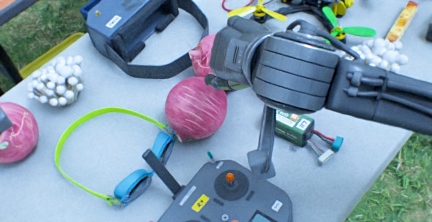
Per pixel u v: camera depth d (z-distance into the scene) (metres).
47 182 0.770
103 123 0.830
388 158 0.739
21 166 0.795
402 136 0.748
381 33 0.884
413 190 1.481
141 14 0.882
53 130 0.833
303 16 0.935
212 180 0.687
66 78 0.842
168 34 0.948
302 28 0.431
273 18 0.941
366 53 0.773
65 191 0.756
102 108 0.828
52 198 0.751
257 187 0.672
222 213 0.654
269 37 0.429
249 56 0.482
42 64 1.786
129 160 0.777
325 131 0.768
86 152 0.797
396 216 1.437
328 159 0.737
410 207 1.449
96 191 0.749
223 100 0.744
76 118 0.844
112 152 0.791
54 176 0.775
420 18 0.895
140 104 0.846
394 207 1.455
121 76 0.893
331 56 0.414
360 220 1.443
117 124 0.825
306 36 0.418
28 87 0.819
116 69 0.905
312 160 0.739
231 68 0.553
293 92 0.412
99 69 0.911
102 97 0.867
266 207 0.652
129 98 0.858
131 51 0.907
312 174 0.724
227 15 0.911
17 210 0.745
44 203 0.747
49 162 0.793
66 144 0.812
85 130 0.825
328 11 0.885
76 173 0.774
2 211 0.747
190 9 0.960
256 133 0.781
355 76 0.420
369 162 0.725
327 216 0.681
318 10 0.927
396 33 0.845
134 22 0.872
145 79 0.881
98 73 0.905
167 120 0.818
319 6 0.922
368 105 0.435
